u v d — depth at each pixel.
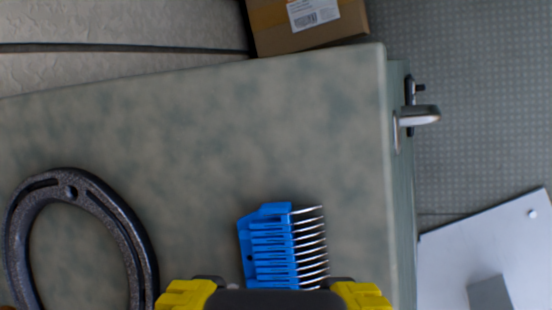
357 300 0.140
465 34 1.005
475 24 0.992
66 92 0.240
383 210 0.196
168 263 0.244
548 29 0.940
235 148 0.213
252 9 1.029
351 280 0.156
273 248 0.204
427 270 1.156
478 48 1.002
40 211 0.267
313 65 0.191
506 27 0.970
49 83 0.503
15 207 0.268
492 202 1.073
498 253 1.083
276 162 0.207
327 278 0.156
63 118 0.245
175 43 0.773
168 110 0.221
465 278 1.126
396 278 0.203
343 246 0.206
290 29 1.011
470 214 1.097
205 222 0.229
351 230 0.203
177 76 0.214
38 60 0.488
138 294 0.244
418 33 1.039
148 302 0.243
